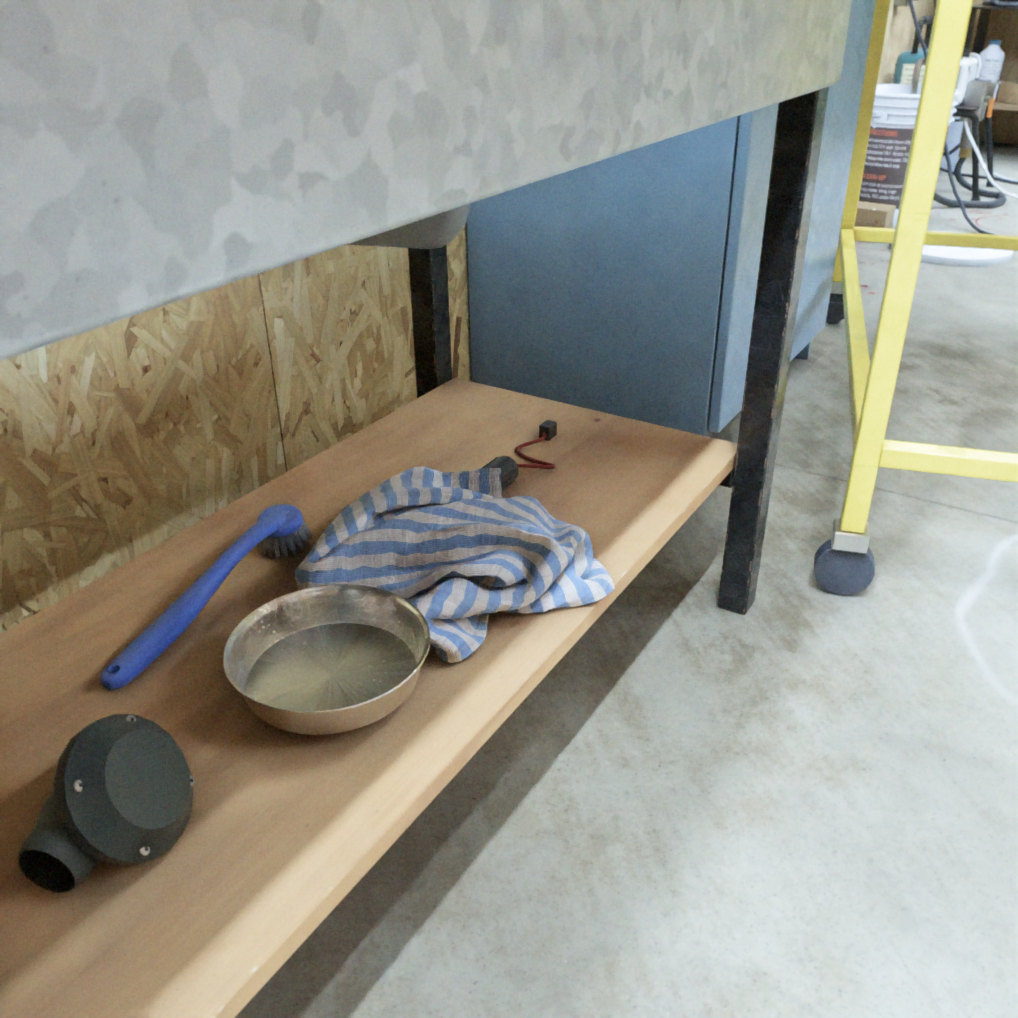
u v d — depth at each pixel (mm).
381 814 596
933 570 1193
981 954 725
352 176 336
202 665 728
